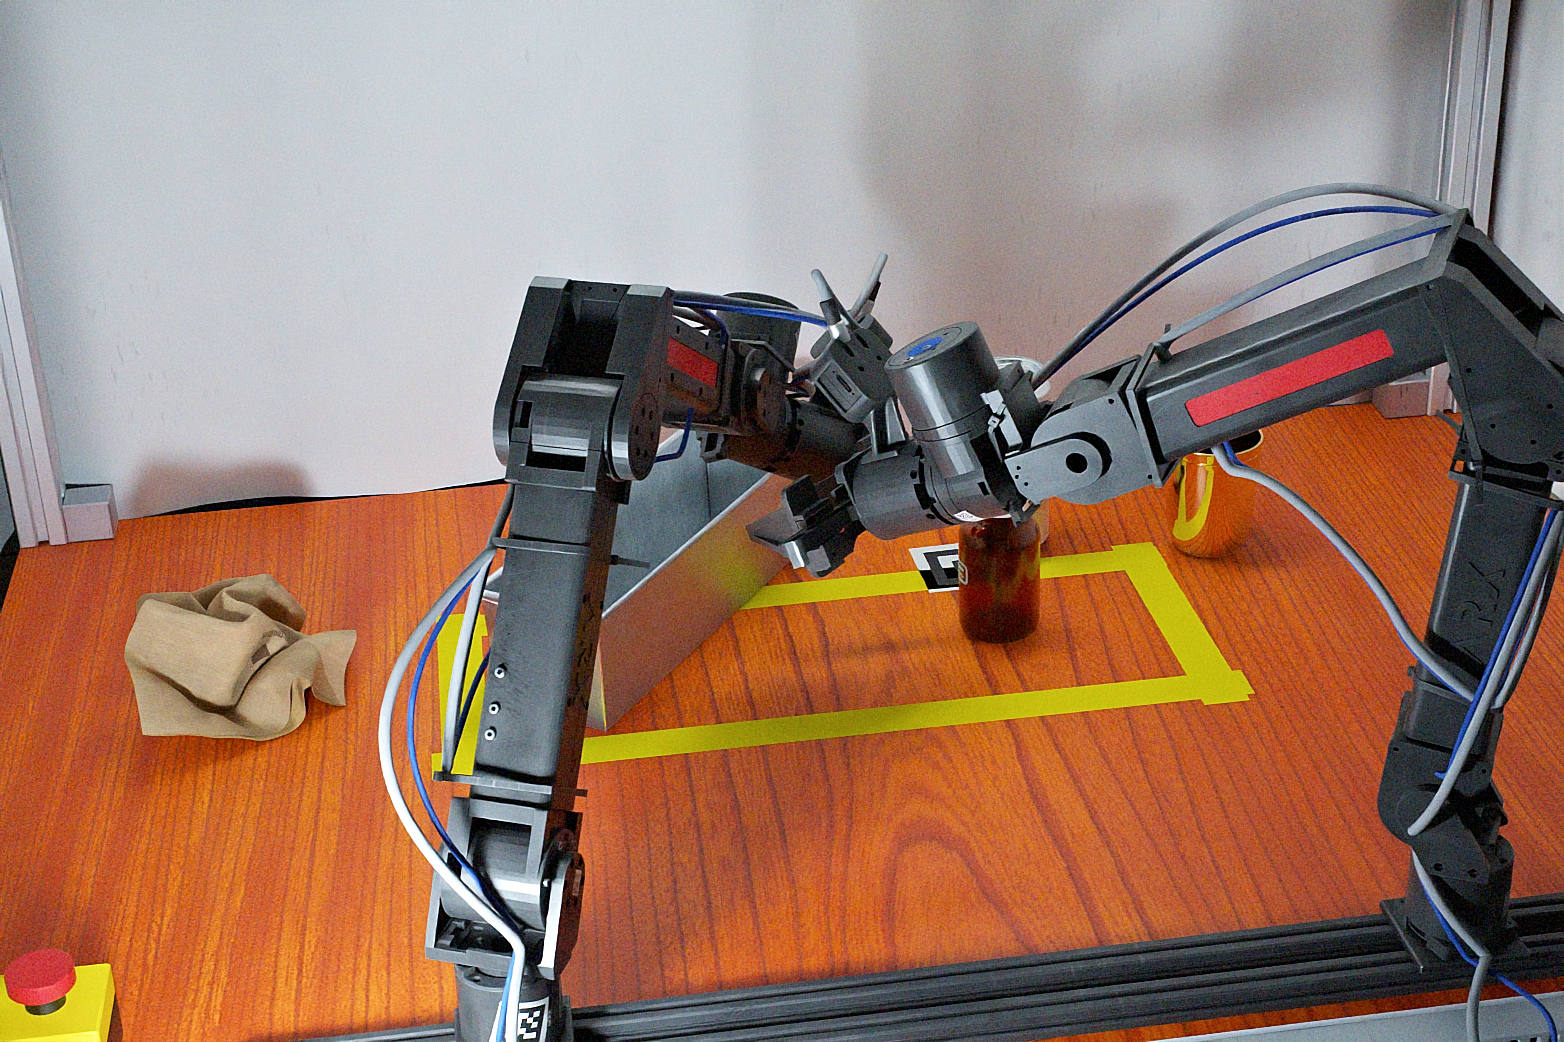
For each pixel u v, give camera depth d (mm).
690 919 1580
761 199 2094
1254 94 2118
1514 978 1489
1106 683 1826
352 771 1754
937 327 2165
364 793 1727
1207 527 1973
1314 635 1879
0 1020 1425
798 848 1647
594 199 2070
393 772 1343
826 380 1499
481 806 1388
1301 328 1343
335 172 2028
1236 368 1362
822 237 2129
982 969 1492
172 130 2002
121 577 2036
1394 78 2125
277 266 2065
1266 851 1625
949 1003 1485
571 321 1465
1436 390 2217
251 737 1785
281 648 1839
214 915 1602
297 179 2030
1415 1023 1465
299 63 1987
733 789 1715
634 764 1749
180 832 1691
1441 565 1375
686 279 2125
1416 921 1484
